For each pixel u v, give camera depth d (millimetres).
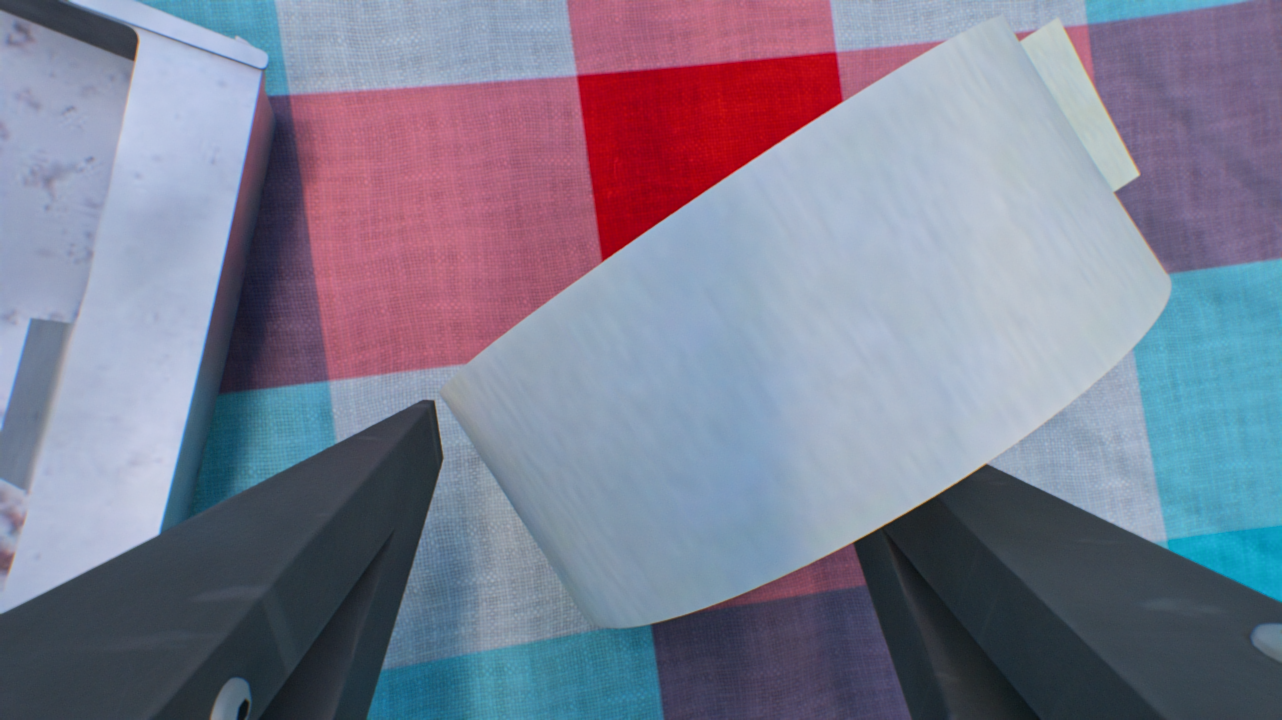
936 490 79
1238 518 174
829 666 162
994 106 86
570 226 160
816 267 79
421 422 106
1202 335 175
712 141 164
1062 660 66
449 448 154
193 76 126
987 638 77
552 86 161
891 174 80
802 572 162
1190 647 63
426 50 158
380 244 155
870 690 162
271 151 153
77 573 120
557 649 155
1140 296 89
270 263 152
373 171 155
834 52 168
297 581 75
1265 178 179
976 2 173
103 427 121
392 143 156
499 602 154
